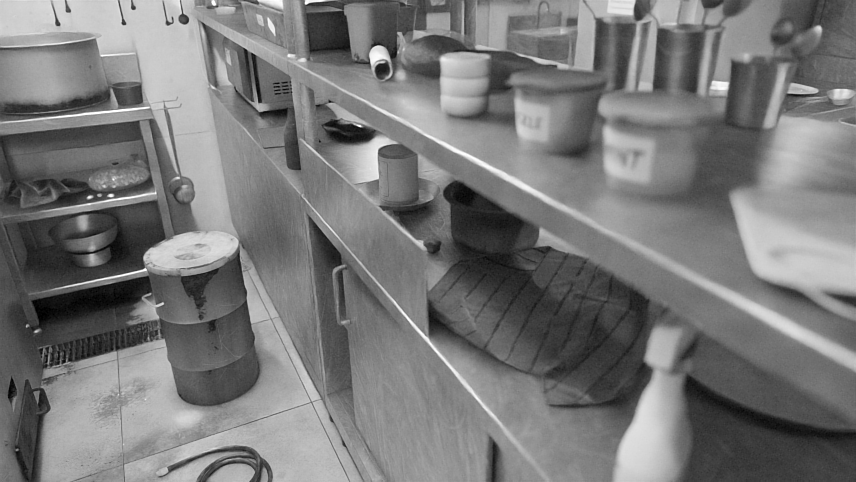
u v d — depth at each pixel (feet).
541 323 3.366
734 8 2.631
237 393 6.992
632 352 3.096
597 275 3.801
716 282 1.440
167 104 9.460
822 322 1.283
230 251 6.503
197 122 9.761
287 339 8.074
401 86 3.591
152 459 6.202
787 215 1.732
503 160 2.300
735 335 1.393
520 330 3.307
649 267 1.593
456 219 4.170
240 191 8.743
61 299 9.115
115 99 8.209
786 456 2.490
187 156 9.891
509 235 4.037
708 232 1.695
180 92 9.478
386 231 3.487
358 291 4.700
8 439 5.206
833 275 1.411
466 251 4.214
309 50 4.469
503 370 3.015
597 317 3.295
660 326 1.830
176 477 5.983
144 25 8.917
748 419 2.684
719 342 3.181
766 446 2.540
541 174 2.151
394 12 4.334
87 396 7.104
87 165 9.282
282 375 7.388
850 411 1.189
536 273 3.899
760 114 2.593
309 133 4.699
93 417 6.781
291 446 6.326
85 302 9.024
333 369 6.032
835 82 9.091
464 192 4.489
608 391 2.828
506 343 3.200
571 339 3.202
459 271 3.937
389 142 6.663
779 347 1.298
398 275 3.459
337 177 4.154
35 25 8.342
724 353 3.094
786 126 2.664
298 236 5.760
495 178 2.200
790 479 2.384
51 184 8.077
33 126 7.293
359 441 5.528
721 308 1.412
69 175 8.975
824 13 9.116
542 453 2.515
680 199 1.921
